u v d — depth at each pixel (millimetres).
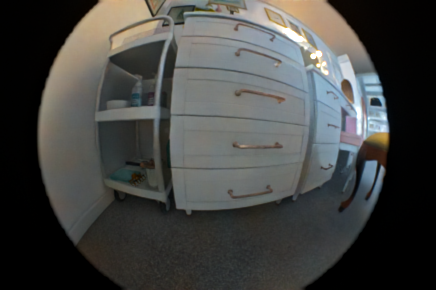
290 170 368
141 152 736
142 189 324
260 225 344
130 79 533
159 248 207
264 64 303
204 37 268
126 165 521
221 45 281
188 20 247
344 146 371
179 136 308
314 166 369
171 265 149
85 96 205
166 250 208
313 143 367
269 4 566
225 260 192
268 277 84
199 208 348
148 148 738
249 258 188
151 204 439
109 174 356
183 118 302
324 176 402
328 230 141
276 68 308
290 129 341
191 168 329
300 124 345
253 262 167
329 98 334
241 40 280
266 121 327
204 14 237
